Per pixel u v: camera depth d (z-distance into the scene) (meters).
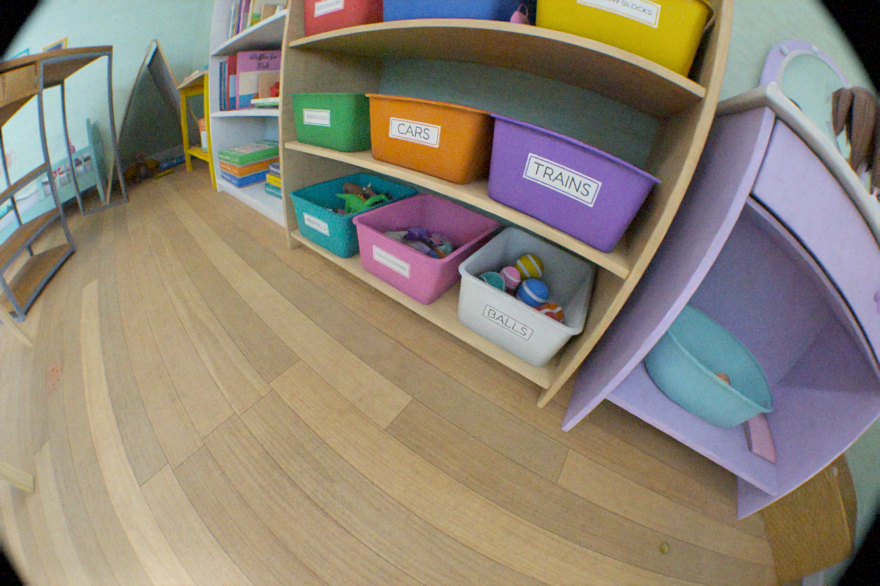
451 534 0.318
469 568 0.279
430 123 0.378
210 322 0.519
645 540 0.290
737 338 0.425
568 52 0.243
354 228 0.625
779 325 0.325
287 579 0.222
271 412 0.412
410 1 0.263
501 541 0.314
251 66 0.662
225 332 0.510
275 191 0.871
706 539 0.253
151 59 0.803
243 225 0.849
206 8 0.871
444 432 0.448
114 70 0.676
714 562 0.201
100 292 0.473
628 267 0.320
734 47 0.160
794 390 0.271
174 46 1.031
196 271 0.632
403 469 0.388
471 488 0.378
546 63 0.342
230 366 0.455
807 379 0.232
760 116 0.102
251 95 0.744
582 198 0.308
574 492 0.378
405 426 0.446
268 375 0.463
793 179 0.099
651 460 0.422
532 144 0.307
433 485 0.375
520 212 0.379
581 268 0.615
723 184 0.194
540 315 0.428
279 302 0.607
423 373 0.535
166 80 0.941
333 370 0.503
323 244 0.681
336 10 0.326
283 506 0.303
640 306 0.387
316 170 0.702
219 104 0.810
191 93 1.025
